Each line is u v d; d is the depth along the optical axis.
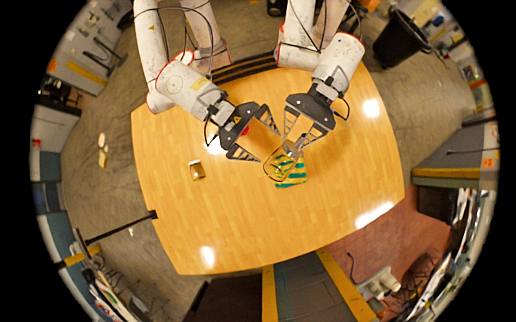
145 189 0.710
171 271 1.367
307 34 0.286
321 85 0.218
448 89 1.528
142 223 1.396
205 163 0.717
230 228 0.703
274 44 1.494
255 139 0.722
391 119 1.458
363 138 0.724
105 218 1.387
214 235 0.701
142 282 1.338
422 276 1.304
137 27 0.191
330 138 0.723
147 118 0.728
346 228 0.702
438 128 1.463
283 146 0.349
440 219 0.857
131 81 1.483
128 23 1.447
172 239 0.697
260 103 0.730
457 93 1.544
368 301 0.627
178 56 0.499
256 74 0.738
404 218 1.398
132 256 1.365
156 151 0.720
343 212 0.707
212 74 0.739
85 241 0.183
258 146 0.721
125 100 1.469
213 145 0.721
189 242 0.698
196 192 0.711
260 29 1.507
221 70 0.740
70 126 1.321
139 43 0.224
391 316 1.239
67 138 1.451
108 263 1.332
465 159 0.559
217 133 0.314
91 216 1.379
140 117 0.729
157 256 1.376
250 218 0.706
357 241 1.392
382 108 0.733
